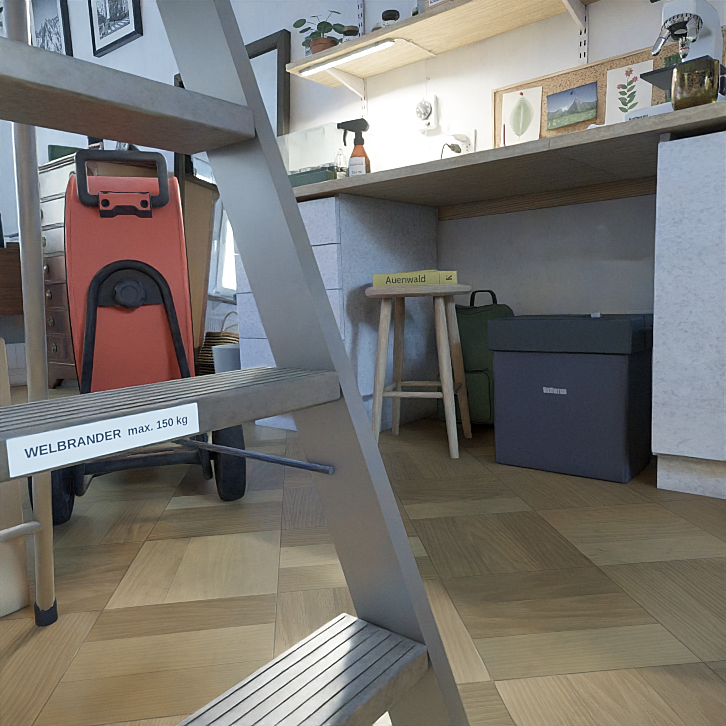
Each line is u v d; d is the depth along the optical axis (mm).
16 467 278
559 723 638
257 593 933
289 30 2537
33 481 797
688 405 1238
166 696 705
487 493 1341
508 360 1506
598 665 731
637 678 706
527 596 894
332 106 2442
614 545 1057
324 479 480
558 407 1441
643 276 1796
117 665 769
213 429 362
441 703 444
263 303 489
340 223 1771
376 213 1899
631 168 1590
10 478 277
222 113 434
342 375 457
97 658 786
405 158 2257
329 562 1029
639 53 1730
